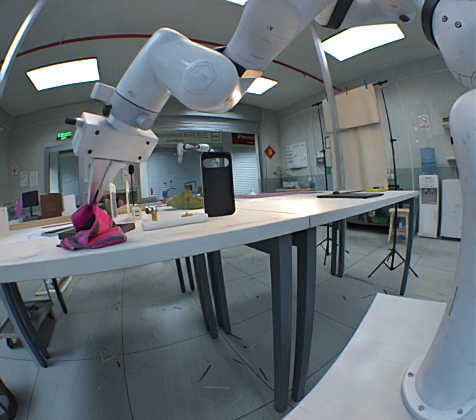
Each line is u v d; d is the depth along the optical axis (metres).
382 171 1.553
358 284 1.458
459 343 0.076
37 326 0.604
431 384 0.087
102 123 0.197
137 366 0.717
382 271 1.587
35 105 1.845
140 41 1.691
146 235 0.311
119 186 3.297
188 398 0.573
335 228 1.659
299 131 4.579
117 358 0.737
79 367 0.570
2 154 1.523
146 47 0.166
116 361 0.713
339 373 0.185
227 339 1.008
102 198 3.124
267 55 0.243
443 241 1.915
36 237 0.316
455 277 0.110
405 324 0.235
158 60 0.171
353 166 1.828
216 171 0.493
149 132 0.285
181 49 0.166
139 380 0.625
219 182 0.498
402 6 0.124
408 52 1.769
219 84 0.177
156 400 0.529
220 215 0.494
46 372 0.410
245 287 1.672
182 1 1.210
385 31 1.478
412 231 1.066
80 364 0.594
